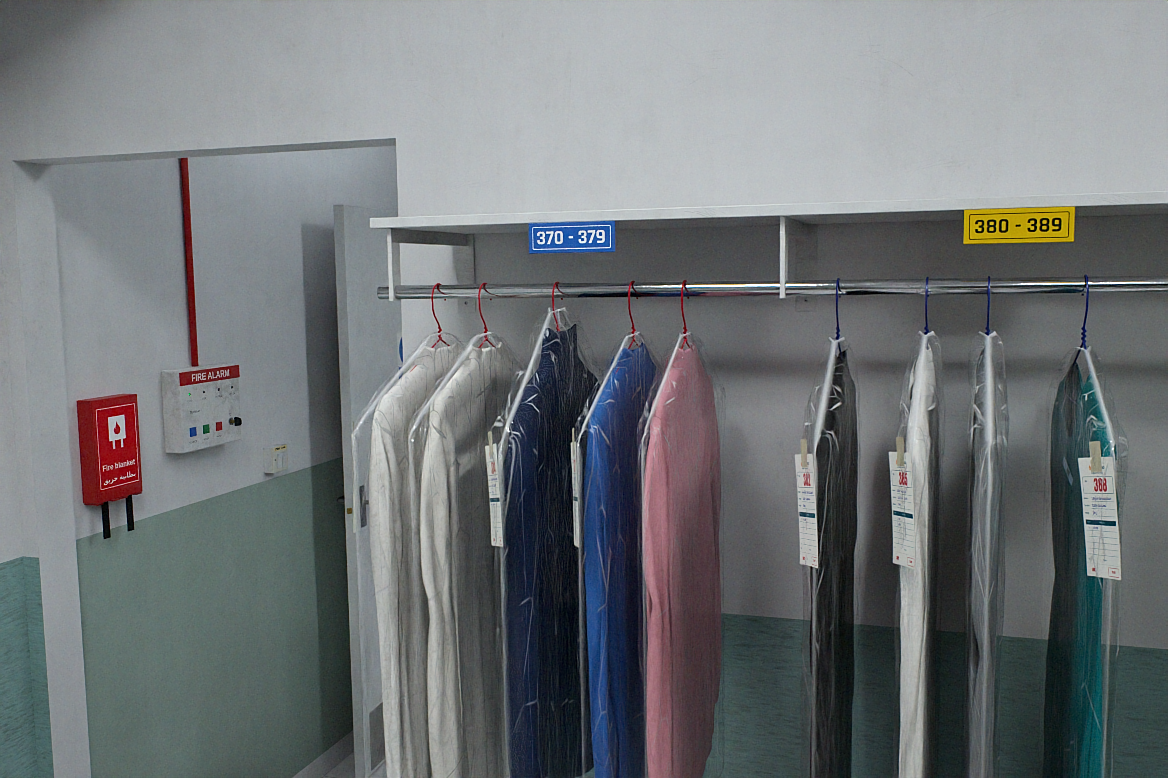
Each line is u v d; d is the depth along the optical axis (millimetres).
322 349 3958
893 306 1987
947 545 2002
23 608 2680
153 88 2423
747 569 2121
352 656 3918
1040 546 1952
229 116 2371
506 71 2167
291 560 3791
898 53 1940
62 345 2719
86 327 2862
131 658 3044
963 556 1995
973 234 1612
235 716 3502
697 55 2049
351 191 4132
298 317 3806
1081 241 1881
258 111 2348
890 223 1974
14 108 2544
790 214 1693
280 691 3741
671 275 2107
